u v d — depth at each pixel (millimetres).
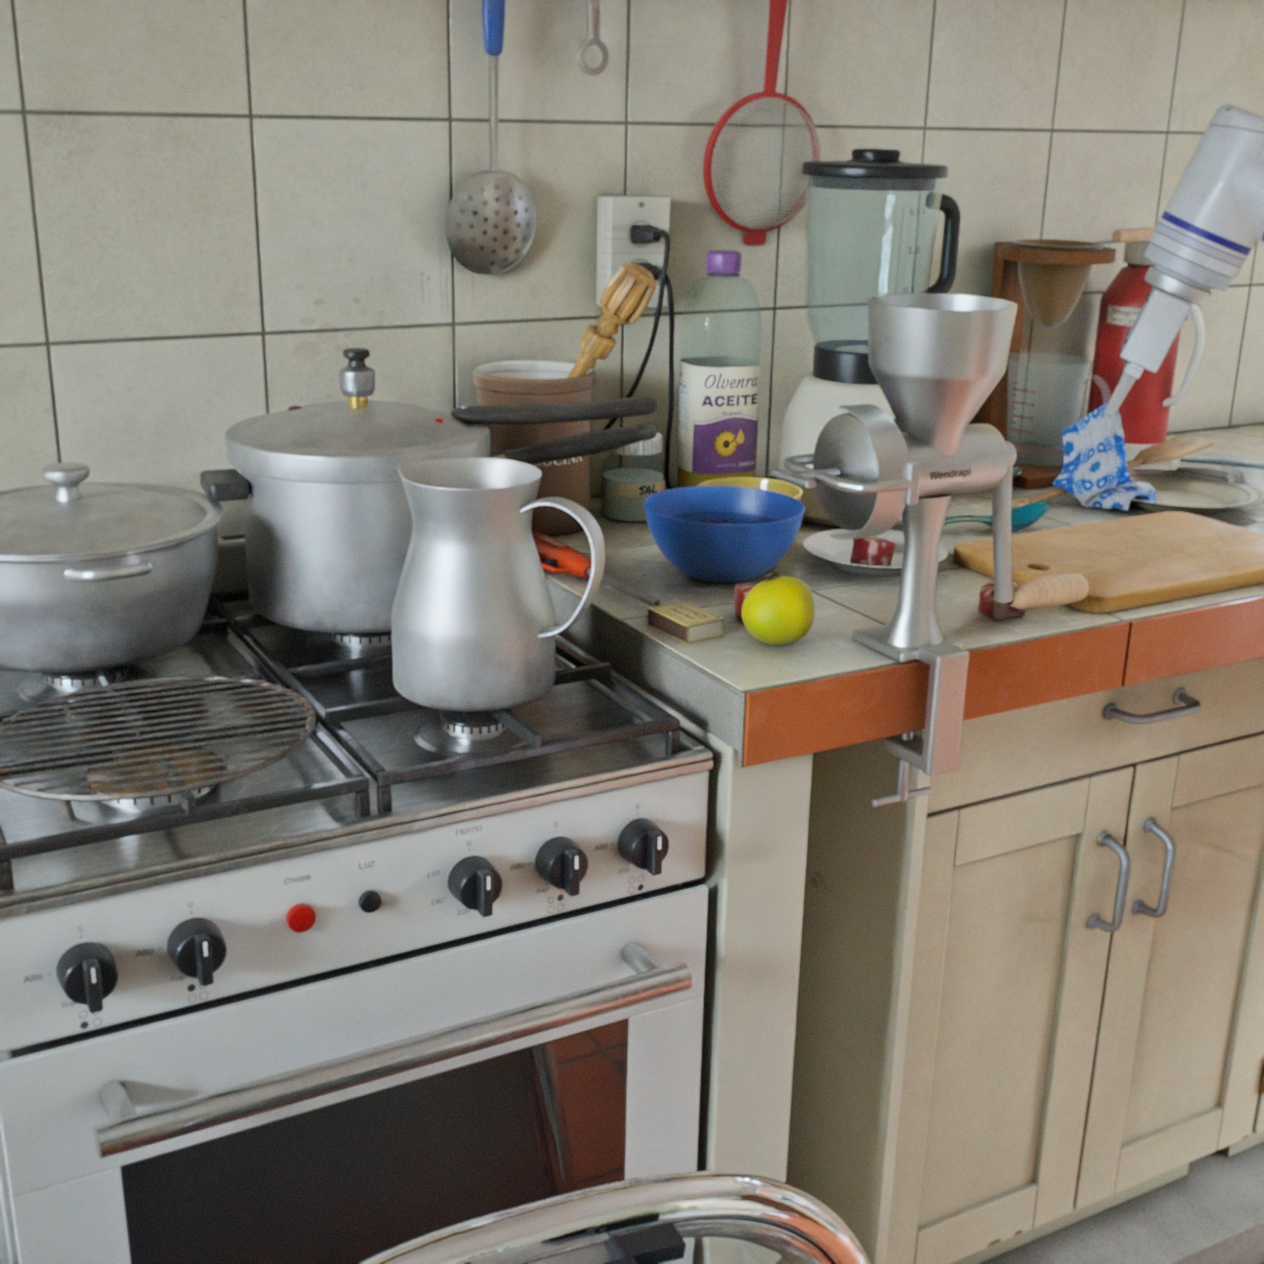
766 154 1717
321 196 1492
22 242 1375
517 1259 887
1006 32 1827
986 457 1210
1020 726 1460
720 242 1722
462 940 1155
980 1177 1648
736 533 1373
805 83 1715
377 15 1467
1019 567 1447
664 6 1606
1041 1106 1664
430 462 1208
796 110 1671
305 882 1060
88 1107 1021
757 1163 1347
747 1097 1317
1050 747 1489
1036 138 1896
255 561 1354
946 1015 1542
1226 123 1578
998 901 1530
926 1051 1533
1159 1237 1823
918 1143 1570
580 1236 901
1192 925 1700
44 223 1379
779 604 1237
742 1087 1310
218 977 1049
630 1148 1273
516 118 1564
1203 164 1596
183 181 1426
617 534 1591
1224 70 2014
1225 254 1607
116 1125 976
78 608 1191
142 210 1416
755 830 1231
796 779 1236
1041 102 1883
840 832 1492
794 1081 1634
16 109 1341
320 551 1308
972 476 1209
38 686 1310
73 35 1346
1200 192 1597
